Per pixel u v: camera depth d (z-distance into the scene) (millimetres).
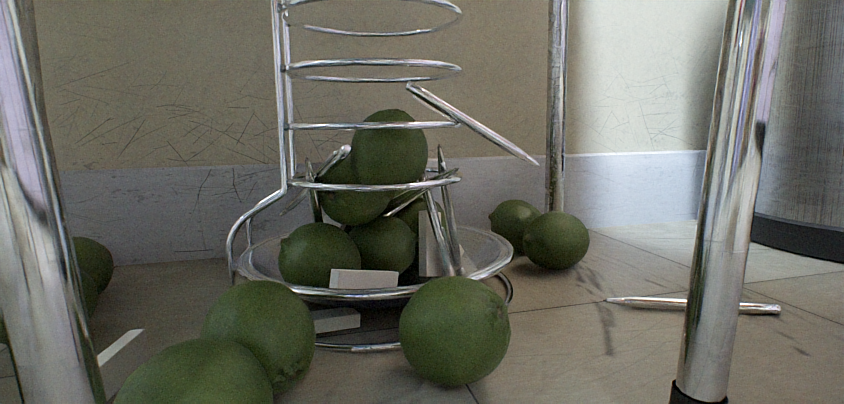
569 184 679
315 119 588
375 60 342
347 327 360
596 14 670
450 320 254
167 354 199
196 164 559
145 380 187
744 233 198
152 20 528
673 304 390
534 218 550
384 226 418
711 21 723
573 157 681
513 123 659
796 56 539
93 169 532
